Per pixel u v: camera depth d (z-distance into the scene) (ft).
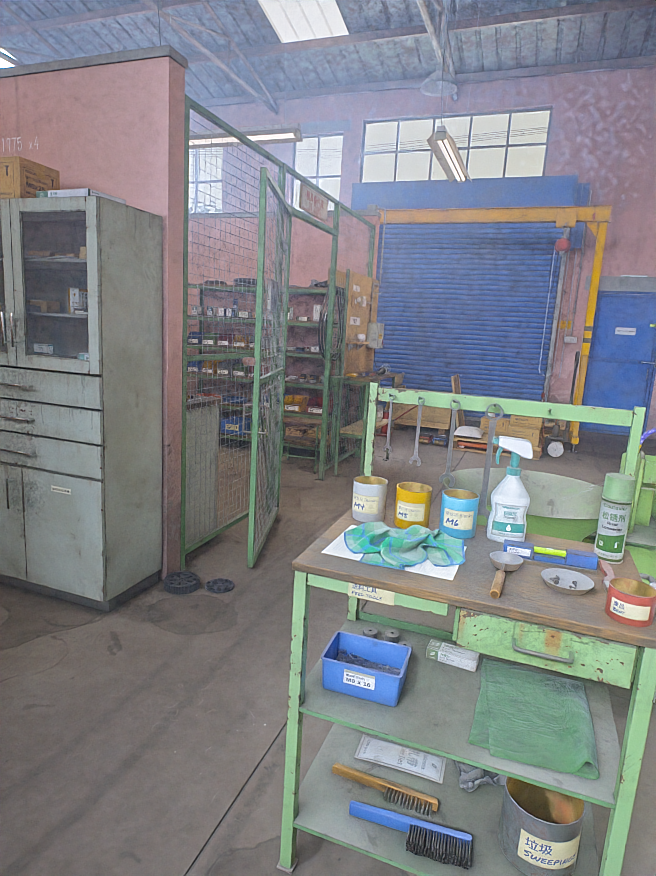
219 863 4.528
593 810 5.251
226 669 7.065
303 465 17.684
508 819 4.184
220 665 7.140
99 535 7.879
